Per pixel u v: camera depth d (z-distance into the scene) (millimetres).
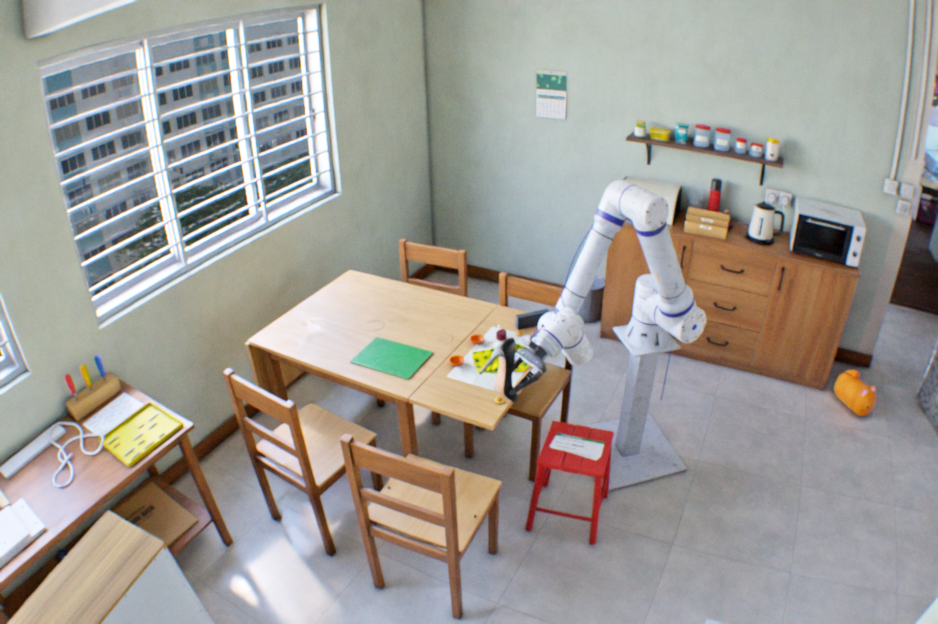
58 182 1988
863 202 3062
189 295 2738
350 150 3634
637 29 3323
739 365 3546
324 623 2132
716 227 3269
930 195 6005
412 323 2755
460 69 4030
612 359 3742
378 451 1844
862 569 2099
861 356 3451
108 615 805
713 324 3488
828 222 2899
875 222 3067
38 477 1798
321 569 2383
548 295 2796
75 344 2169
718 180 3428
